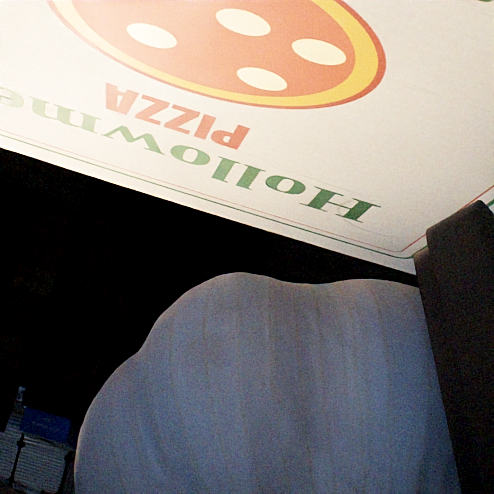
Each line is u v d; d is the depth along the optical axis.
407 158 0.493
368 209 0.566
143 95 0.494
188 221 3.318
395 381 0.093
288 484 0.089
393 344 0.095
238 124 0.501
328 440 0.091
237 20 0.409
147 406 0.094
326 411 0.092
